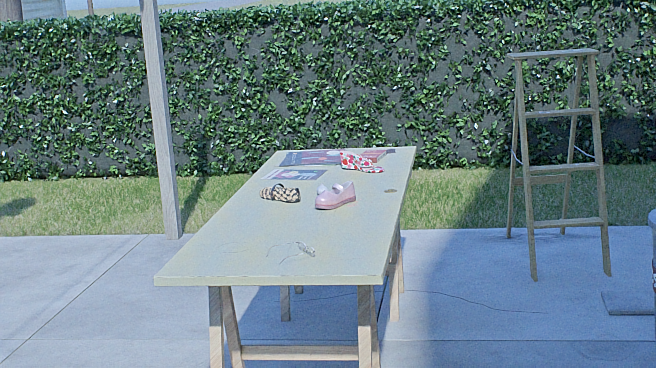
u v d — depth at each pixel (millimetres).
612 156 7193
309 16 7214
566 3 6904
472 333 4126
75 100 7748
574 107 5037
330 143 7500
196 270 2931
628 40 6937
